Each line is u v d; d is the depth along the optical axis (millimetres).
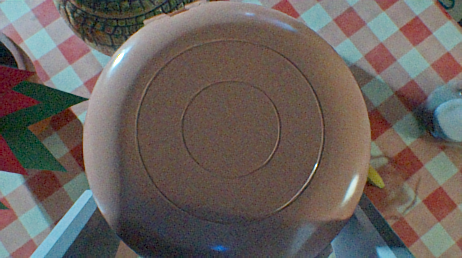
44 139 556
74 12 439
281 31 105
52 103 377
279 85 101
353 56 580
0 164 312
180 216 94
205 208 94
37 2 590
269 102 100
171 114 98
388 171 551
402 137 560
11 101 318
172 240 93
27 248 532
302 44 104
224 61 102
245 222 94
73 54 577
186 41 102
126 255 531
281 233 94
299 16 589
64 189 545
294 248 95
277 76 102
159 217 94
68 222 101
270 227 94
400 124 563
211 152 97
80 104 565
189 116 99
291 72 102
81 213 106
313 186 97
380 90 571
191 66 101
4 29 583
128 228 95
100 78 104
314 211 96
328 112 101
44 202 542
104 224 110
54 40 581
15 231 535
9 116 353
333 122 100
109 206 96
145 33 105
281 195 96
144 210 94
